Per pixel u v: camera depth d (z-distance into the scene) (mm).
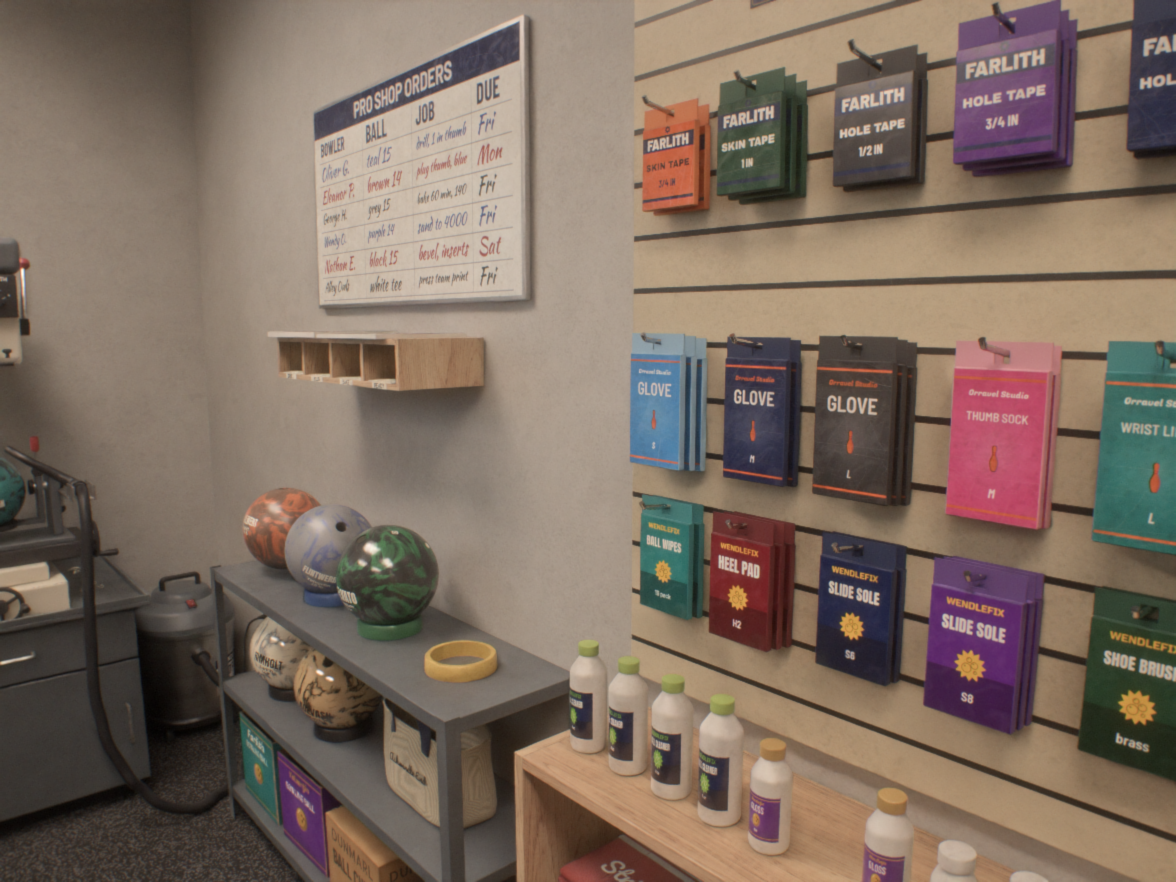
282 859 2173
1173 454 759
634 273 1359
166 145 2906
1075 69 835
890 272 1030
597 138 1423
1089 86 841
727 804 1086
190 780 2551
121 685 2371
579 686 1274
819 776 1202
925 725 1048
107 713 2352
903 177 958
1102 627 840
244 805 2270
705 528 1296
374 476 2143
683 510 1271
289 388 2503
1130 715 825
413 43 1827
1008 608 888
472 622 1859
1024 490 888
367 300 2047
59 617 2229
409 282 1891
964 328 967
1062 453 898
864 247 1053
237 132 2649
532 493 1651
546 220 1543
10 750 2190
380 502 2131
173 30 2875
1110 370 798
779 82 1046
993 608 901
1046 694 932
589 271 1469
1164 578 833
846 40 1041
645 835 1085
